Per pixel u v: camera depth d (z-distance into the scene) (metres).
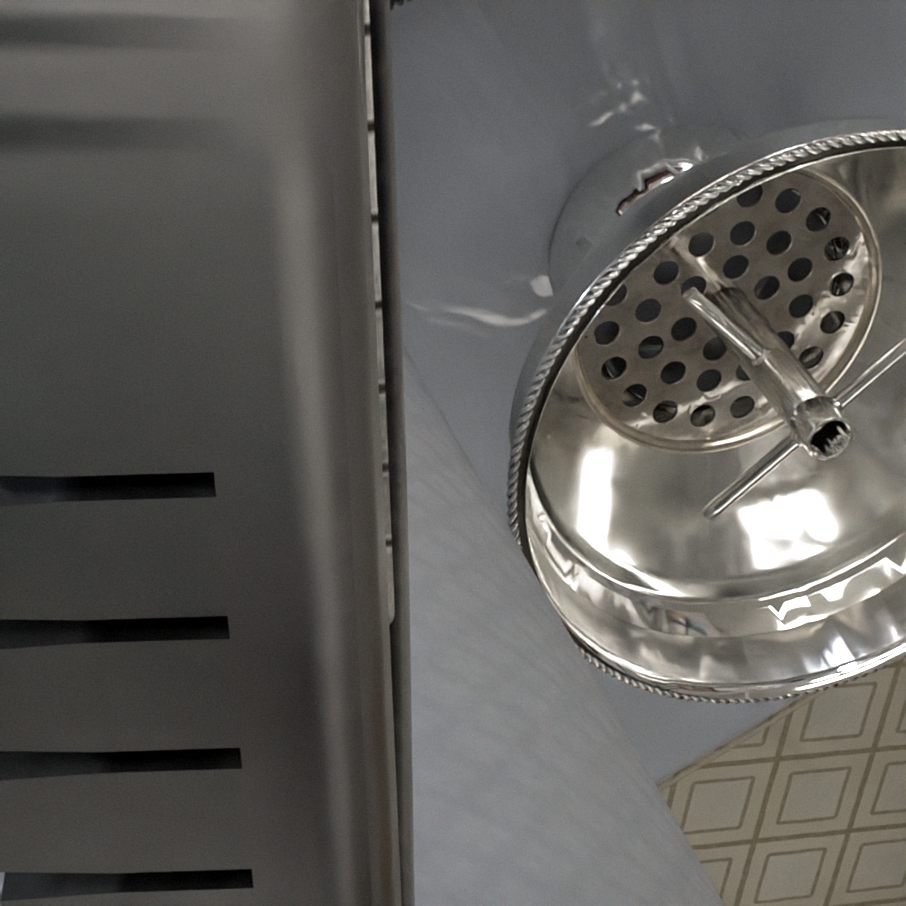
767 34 0.483
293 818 0.136
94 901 0.140
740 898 1.766
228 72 0.110
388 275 0.266
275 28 0.110
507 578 0.363
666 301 0.474
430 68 0.463
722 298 0.475
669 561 0.484
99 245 0.114
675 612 0.480
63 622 0.130
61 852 0.137
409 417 0.396
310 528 0.124
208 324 0.117
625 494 0.483
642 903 0.296
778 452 0.446
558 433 0.467
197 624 0.130
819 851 1.764
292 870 0.139
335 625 0.129
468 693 0.320
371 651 0.132
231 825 0.137
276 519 0.124
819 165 0.462
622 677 0.458
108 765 0.134
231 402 0.120
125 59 0.110
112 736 0.132
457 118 0.471
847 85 0.496
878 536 0.491
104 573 0.126
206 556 0.125
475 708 0.318
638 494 0.486
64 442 0.121
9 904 0.140
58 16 0.109
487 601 0.348
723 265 0.474
